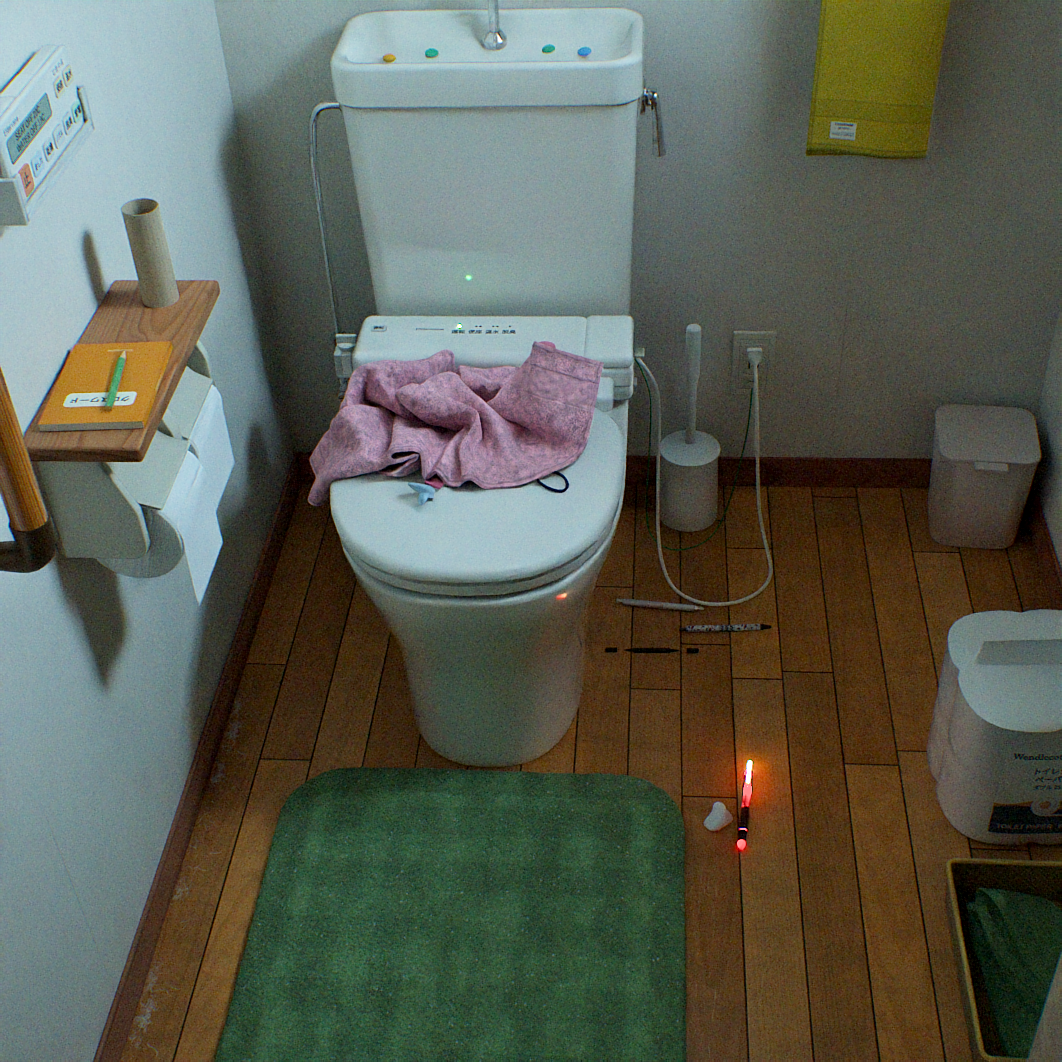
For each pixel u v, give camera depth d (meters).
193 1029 1.766
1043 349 2.324
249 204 2.260
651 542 2.428
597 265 2.071
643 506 2.502
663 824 1.962
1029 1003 1.712
